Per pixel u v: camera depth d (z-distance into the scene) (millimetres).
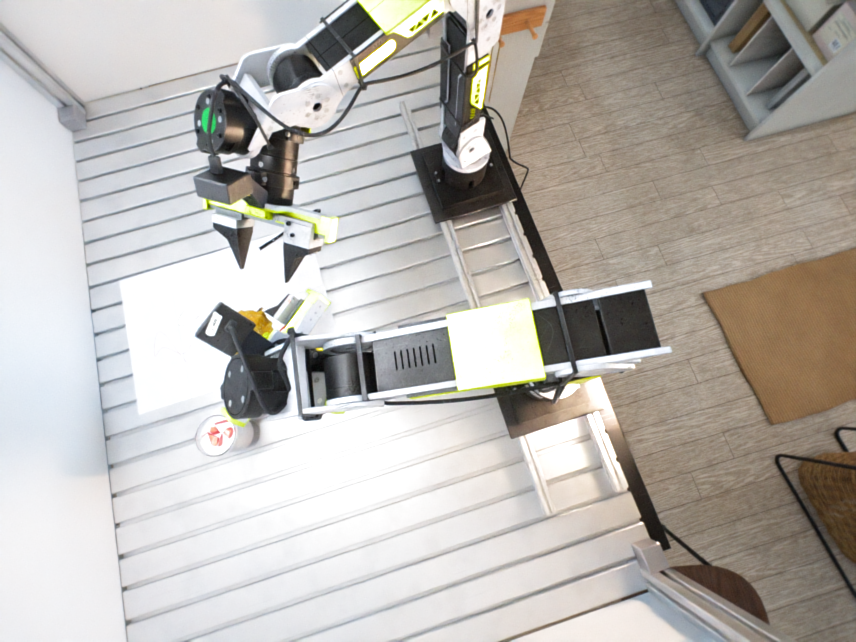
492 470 770
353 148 952
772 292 1780
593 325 333
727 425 1653
